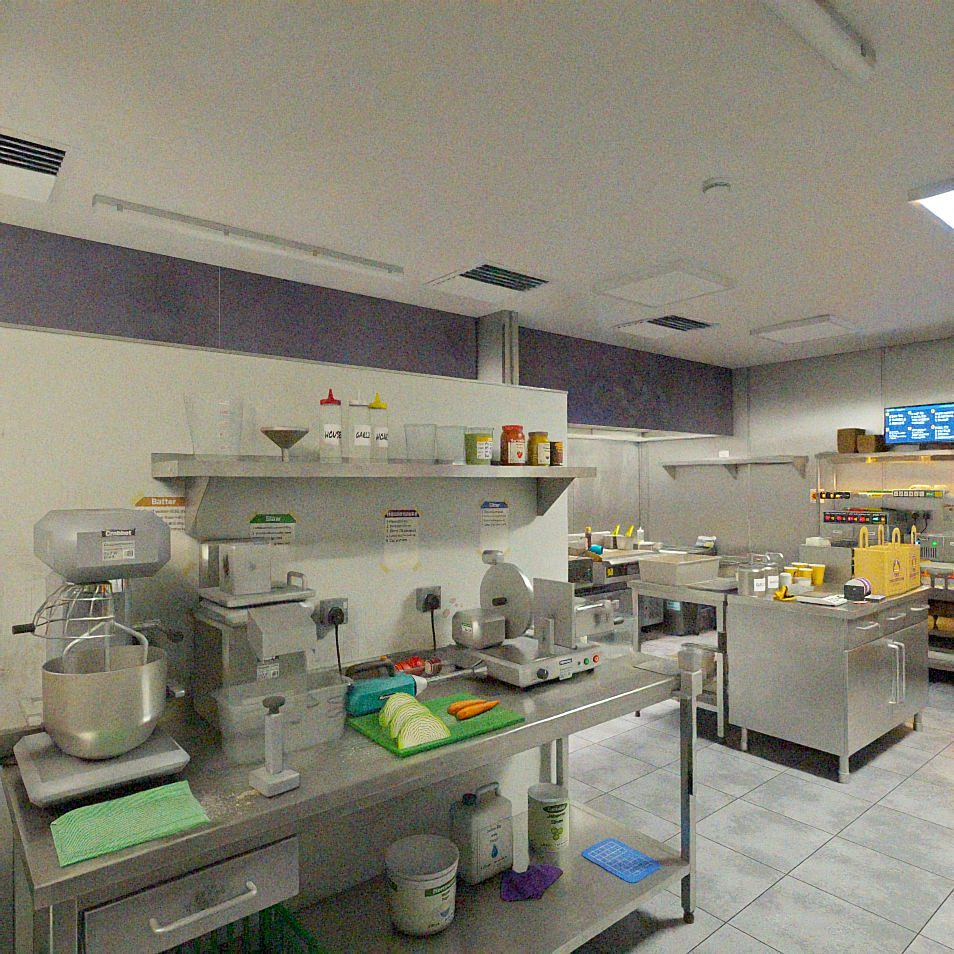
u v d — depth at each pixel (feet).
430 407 8.093
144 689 4.625
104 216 9.092
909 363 18.854
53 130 7.326
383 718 5.833
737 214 9.729
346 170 8.298
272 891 4.507
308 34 5.785
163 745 4.931
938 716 14.436
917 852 9.156
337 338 13.350
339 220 9.870
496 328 15.168
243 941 6.396
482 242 10.804
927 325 16.743
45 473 5.571
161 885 4.069
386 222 9.956
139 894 3.988
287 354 12.677
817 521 19.514
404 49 5.992
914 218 9.913
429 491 8.076
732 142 7.664
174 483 6.219
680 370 20.960
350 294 13.543
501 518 8.813
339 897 7.068
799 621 11.710
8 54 6.031
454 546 8.315
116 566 4.495
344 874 7.316
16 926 5.235
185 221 9.638
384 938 6.428
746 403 22.601
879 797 10.754
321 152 7.844
